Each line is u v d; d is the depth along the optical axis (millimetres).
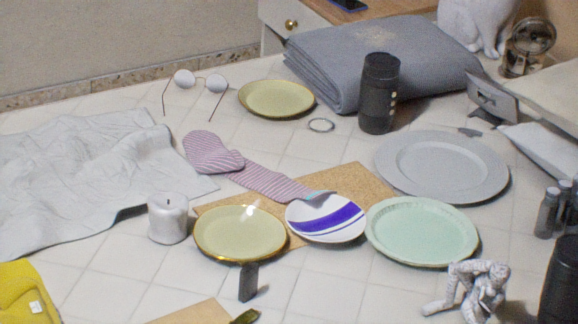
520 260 1820
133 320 1622
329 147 2106
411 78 2239
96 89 3363
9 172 1897
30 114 2142
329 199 1899
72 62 3278
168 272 1729
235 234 1813
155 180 1954
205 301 1666
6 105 3215
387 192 1970
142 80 3443
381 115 2122
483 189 1977
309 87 2308
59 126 2070
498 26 2463
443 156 2087
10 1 3061
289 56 2365
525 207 1964
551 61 2516
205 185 1951
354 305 1687
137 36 3360
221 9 3486
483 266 1587
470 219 1919
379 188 1980
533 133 2042
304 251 1803
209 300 1668
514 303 1718
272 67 2394
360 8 2783
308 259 1784
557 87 1908
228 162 1976
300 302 1685
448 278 1659
